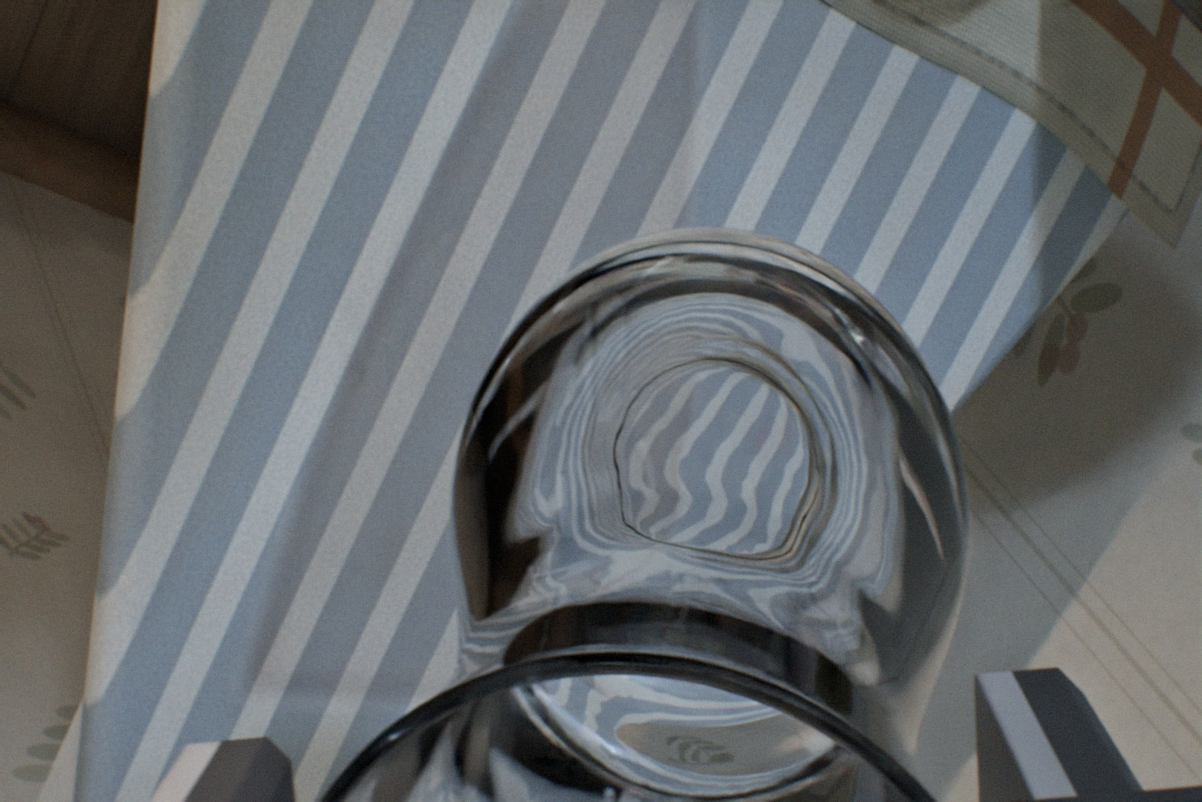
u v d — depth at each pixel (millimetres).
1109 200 654
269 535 585
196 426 561
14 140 1372
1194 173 662
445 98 550
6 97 1416
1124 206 659
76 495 1083
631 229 589
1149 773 737
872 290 632
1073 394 803
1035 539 802
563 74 560
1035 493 807
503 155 564
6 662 932
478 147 560
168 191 532
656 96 575
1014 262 650
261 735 612
